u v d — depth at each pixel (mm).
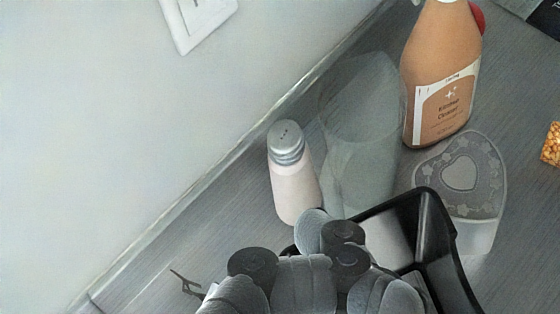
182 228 567
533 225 525
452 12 474
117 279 532
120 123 455
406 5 672
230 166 574
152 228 548
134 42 426
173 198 553
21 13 352
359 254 218
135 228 534
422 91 524
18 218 429
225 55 505
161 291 566
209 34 478
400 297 197
